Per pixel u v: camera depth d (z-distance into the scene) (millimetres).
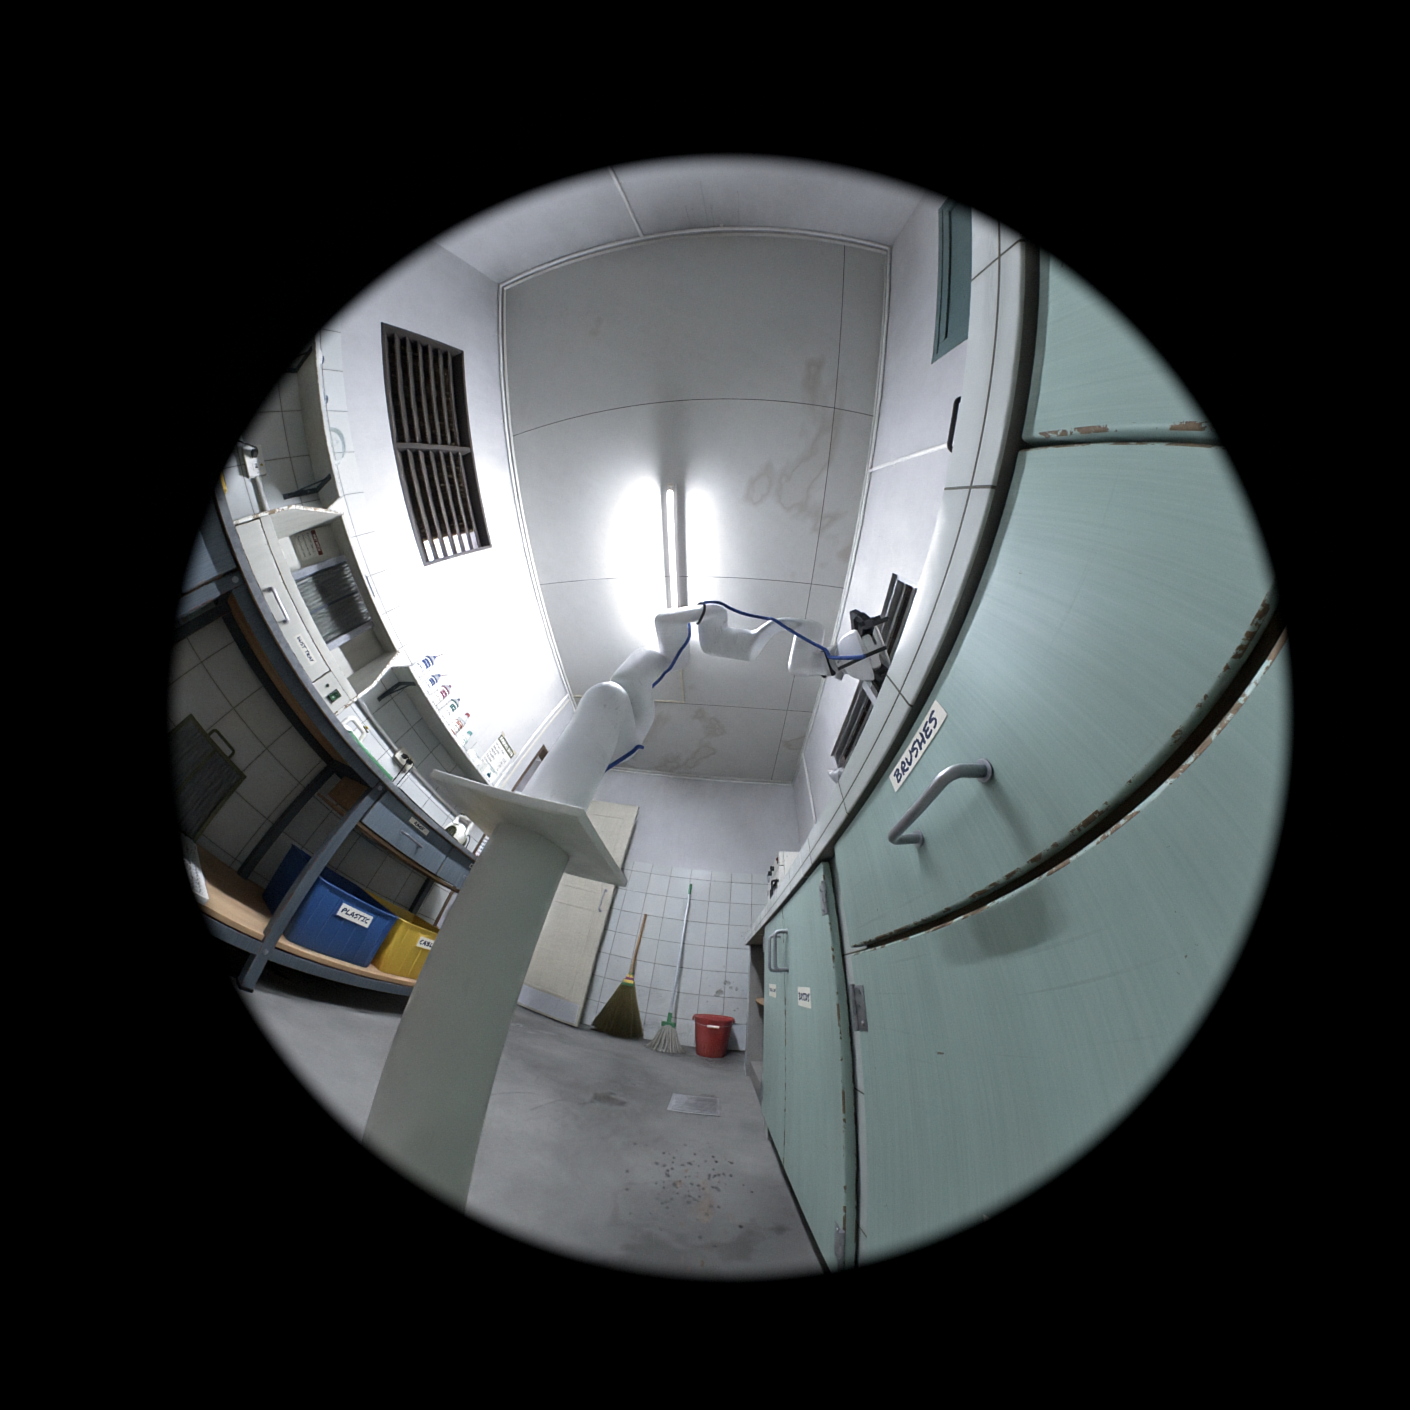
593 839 250
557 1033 972
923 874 196
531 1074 478
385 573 741
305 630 305
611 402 1125
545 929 1687
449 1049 85
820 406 1111
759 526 1649
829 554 1723
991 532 135
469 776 1401
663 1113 460
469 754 1337
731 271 556
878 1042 170
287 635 254
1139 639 52
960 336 357
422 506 845
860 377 949
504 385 916
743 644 670
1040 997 63
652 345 892
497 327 596
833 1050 240
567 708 2648
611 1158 214
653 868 2435
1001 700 140
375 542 643
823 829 456
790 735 2850
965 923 136
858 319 696
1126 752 59
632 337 845
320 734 462
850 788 366
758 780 3339
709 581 1923
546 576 1909
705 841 2700
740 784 3306
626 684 542
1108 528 55
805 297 647
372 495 542
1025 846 107
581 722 406
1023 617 119
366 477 477
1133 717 56
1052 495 79
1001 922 108
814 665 620
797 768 3081
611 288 592
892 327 642
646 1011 1463
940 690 205
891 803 269
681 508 1597
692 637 2227
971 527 144
